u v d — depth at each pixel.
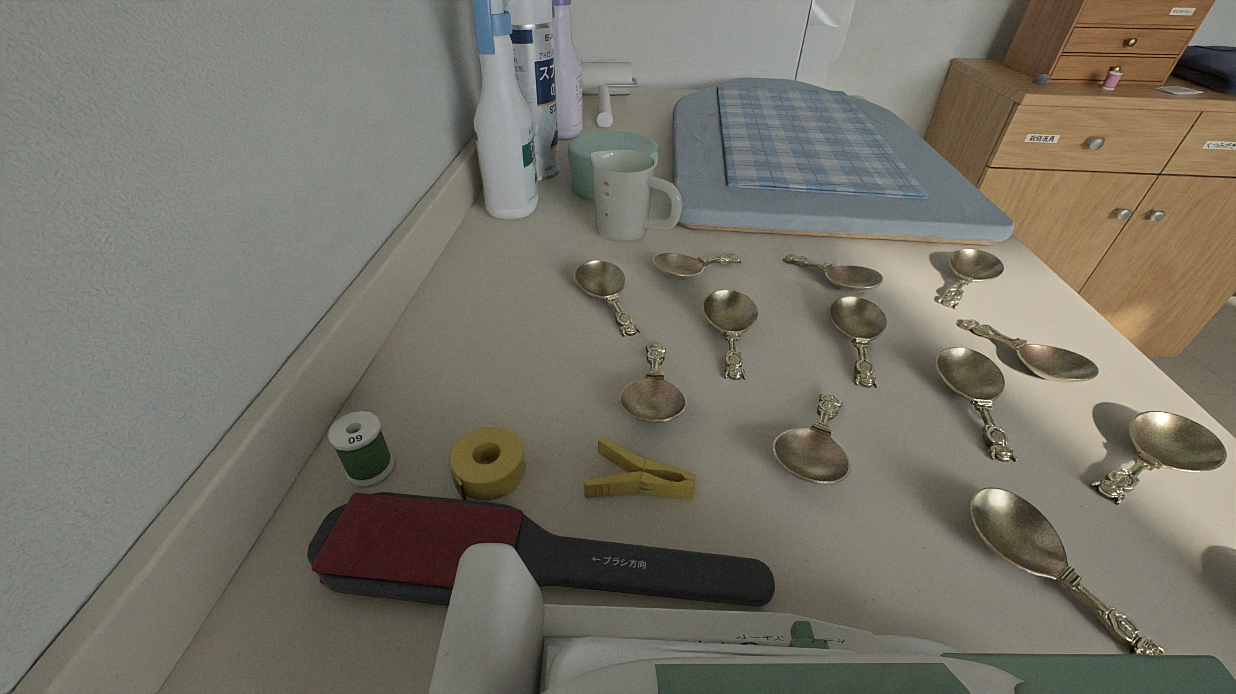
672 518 0.293
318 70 0.332
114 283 0.211
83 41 0.194
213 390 0.263
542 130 0.620
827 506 0.300
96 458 0.207
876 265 0.508
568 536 0.283
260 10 0.280
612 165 0.573
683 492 0.298
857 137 0.706
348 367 0.356
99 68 0.200
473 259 0.505
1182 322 1.570
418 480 0.310
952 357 0.386
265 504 0.282
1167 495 0.310
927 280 0.489
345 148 0.366
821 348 0.410
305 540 0.279
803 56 0.975
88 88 0.197
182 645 0.234
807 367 0.392
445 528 0.267
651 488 0.299
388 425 0.342
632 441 0.335
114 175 0.208
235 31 0.264
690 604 0.257
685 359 0.397
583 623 0.206
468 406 0.356
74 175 0.194
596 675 0.094
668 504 0.300
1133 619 0.254
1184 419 0.335
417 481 0.309
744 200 0.556
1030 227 1.421
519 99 0.515
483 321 0.430
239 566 0.268
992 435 0.334
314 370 0.319
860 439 0.339
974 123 1.399
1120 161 1.300
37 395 0.186
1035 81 1.278
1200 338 1.832
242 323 0.280
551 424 0.345
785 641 0.206
